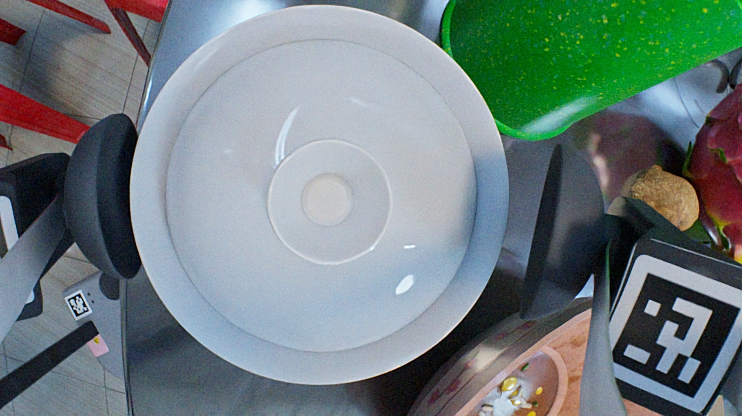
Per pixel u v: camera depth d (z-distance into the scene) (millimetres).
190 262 69
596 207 54
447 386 91
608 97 95
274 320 71
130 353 110
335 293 71
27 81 643
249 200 65
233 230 66
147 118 68
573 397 144
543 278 54
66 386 699
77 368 710
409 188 73
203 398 117
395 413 137
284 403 125
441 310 91
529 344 79
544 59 94
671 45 63
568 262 52
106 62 706
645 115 165
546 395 146
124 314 109
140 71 733
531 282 82
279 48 74
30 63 641
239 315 71
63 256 700
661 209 152
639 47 69
